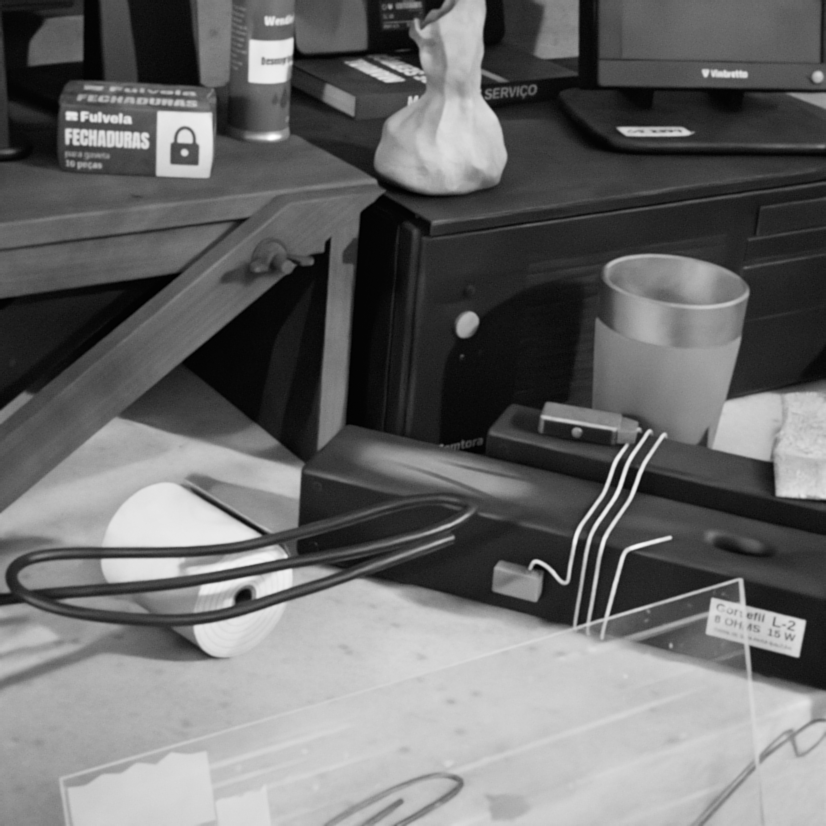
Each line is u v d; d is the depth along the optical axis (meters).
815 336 1.304
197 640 0.916
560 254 1.134
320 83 1.265
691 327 1.043
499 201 1.100
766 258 1.243
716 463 1.029
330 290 1.093
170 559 0.923
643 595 0.965
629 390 1.070
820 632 0.936
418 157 1.084
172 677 0.919
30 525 1.051
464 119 1.089
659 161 1.208
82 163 1.027
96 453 1.143
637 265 1.113
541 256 1.125
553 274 1.136
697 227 1.193
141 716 0.885
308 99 1.272
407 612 0.997
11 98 1.163
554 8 1.471
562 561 0.975
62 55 1.247
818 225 1.257
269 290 1.153
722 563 0.948
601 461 1.028
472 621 0.994
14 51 1.226
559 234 1.127
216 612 0.809
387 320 1.110
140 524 0.943
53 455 0.996
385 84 1.261
